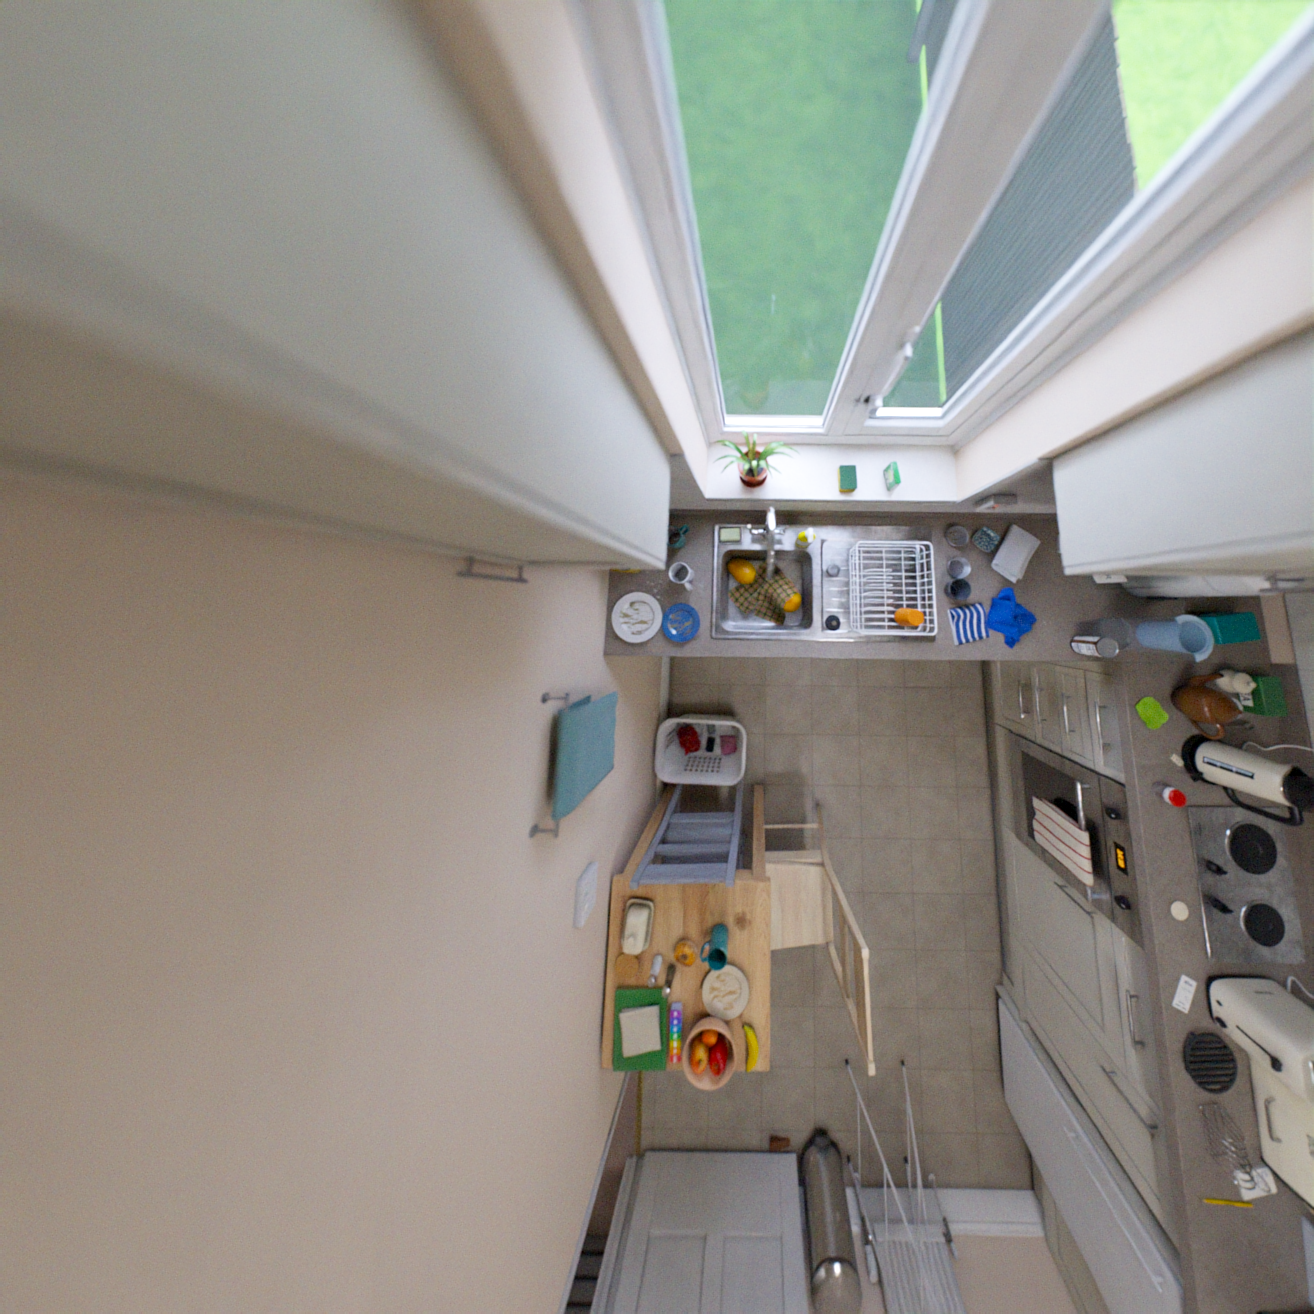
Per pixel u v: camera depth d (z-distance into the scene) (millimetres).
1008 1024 1763
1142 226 497
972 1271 1559
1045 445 779
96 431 188
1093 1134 1351
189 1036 335
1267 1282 997
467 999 662
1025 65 345
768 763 2035
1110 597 1250
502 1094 758
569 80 305
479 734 683
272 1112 394
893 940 1916
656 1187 1674
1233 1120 1047
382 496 295
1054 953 1526
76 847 278
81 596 279
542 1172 908
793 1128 1806
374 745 495
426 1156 582
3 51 94
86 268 107
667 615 1228
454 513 347
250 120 139
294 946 411
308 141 157
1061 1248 1549
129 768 301
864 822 1993
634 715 1552
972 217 484
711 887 1275
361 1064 484
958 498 1116
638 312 484
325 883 440
